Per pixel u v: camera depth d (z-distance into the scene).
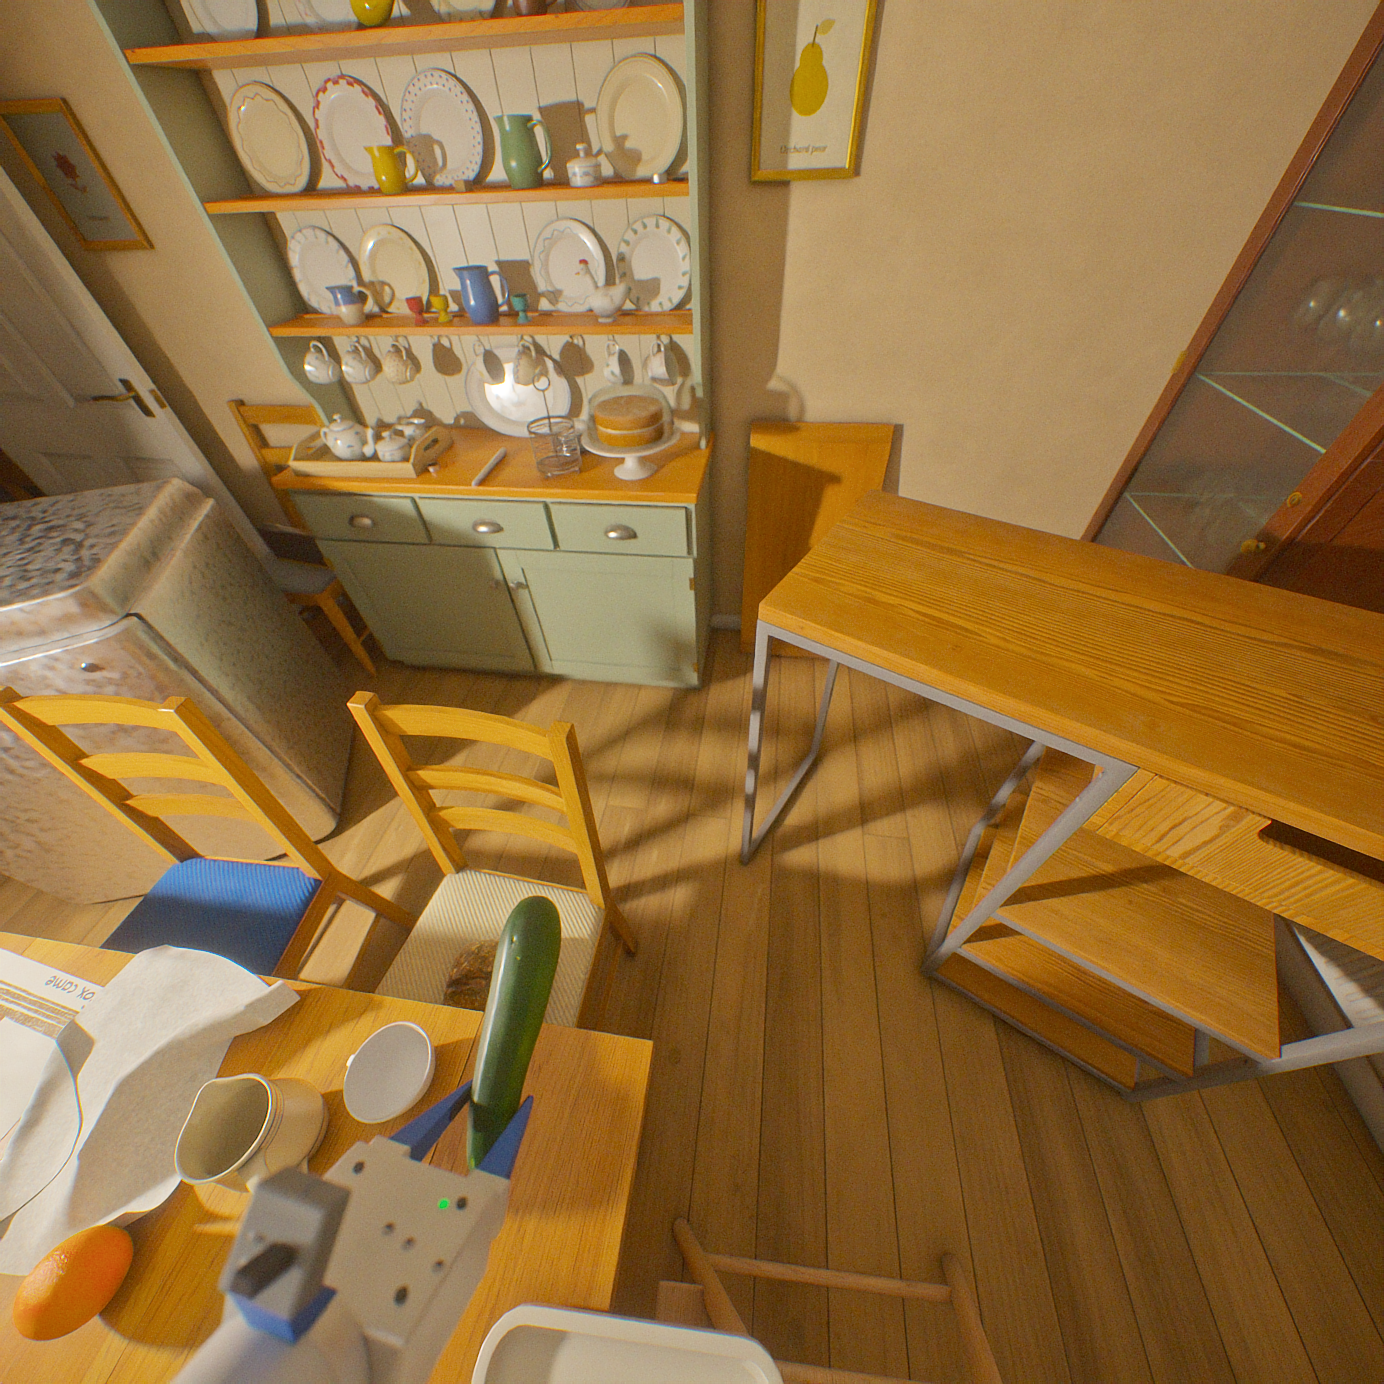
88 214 1.577
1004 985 1.298
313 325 1.544
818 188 1.320
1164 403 1.422
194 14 1.237
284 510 2.161
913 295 1.444
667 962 1.422
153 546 1.243
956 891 1.500
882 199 1.317
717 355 1.616
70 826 1.318
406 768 0.942
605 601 1.791
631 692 2.125
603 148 1.274
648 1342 0.479
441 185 1.360
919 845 1.628
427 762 1.917
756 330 1.554
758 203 1.356
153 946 1.057
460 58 1.226
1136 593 0.882
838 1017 1.320
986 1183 1.103
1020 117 1.190
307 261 1.555
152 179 1.502
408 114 1.292
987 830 1.585
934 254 1.378
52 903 1.598
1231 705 0.709
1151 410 1.557
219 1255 0.549
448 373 1.738
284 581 1.958
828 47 1.150
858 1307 0.993
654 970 1.409
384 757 0.907
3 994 0.730
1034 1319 0.976
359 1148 0.316
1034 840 1.123
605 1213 0.560
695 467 1.571
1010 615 0.854
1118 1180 1.099
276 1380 0.205
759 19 1.131
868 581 0.932
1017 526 1.042
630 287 1.468
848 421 1.698
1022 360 1.515
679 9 1.013
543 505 1.557
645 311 1.486
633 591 1.743
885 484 1.826
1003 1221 1.064
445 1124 0.371
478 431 1.834
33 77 1.381
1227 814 0.655
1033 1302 0.990
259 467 2.138
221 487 2.066
